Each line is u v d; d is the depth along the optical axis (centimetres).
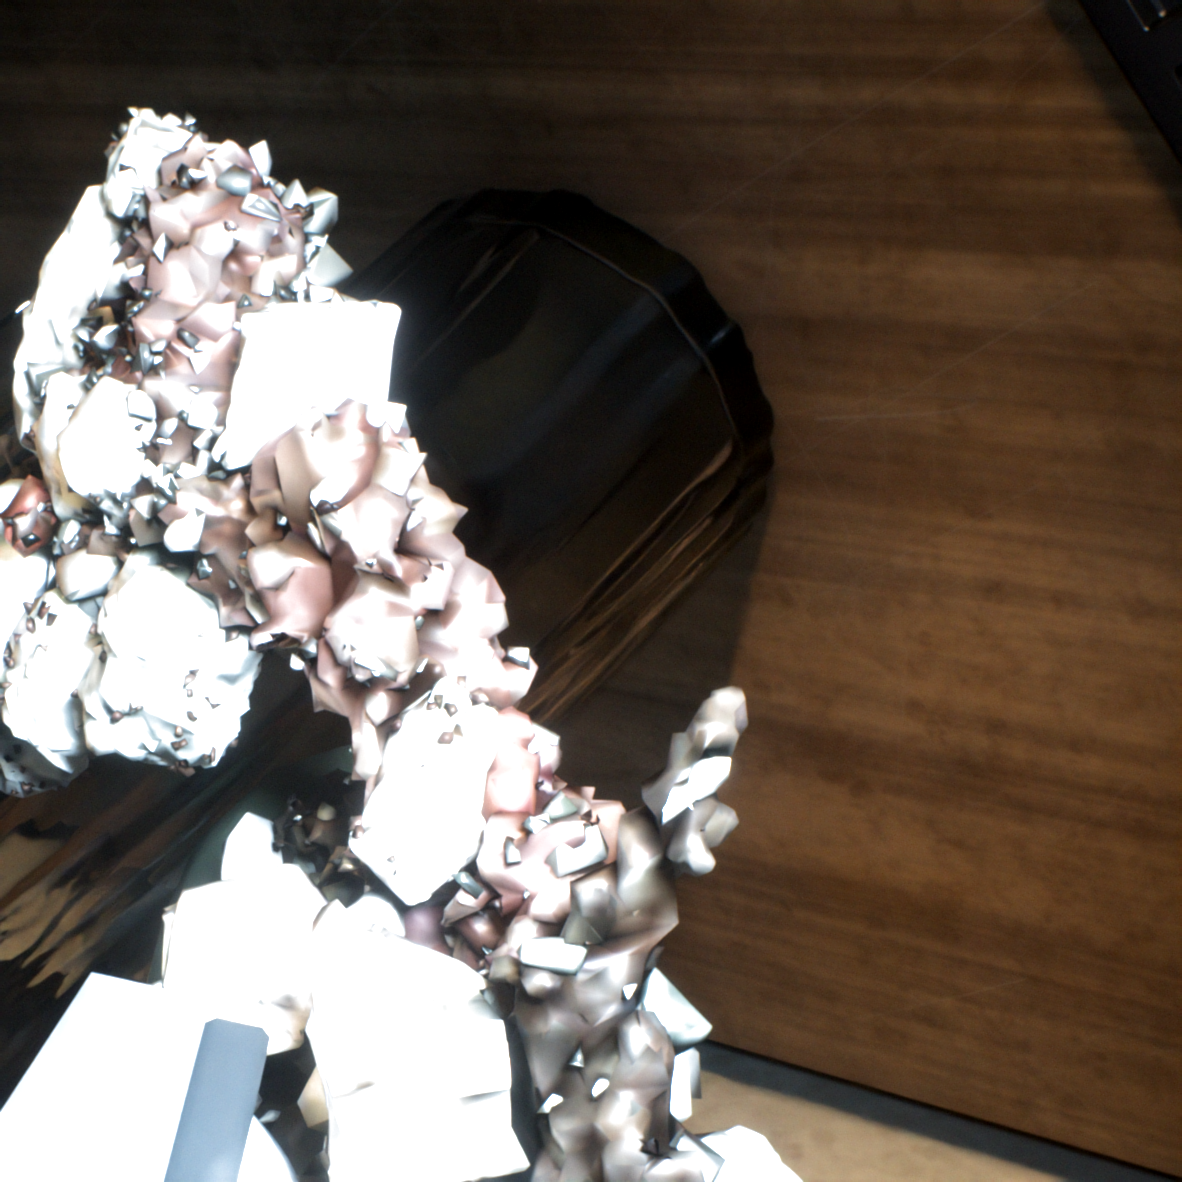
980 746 46.7
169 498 9.7
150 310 10.2
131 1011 7.7
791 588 47.1
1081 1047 50.2
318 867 11.2
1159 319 39.0
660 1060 8.1
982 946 50.1
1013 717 45.8
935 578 44.8
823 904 52.1
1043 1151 55.5
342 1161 8.4
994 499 43.0
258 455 9.4
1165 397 39.8
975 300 40.7
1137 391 40.0
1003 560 43.7
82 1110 7.2
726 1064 60.0
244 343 9.7
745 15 39.9
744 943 54.4
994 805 47.5
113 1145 7.1
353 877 10.9
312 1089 9.9
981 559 44.0
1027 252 39.6
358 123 46.2
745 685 49.4
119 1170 7.0
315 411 9.1
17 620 11.4
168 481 9.7
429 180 46.0
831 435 44.2
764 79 40.5
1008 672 45.2
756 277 43.0
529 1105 8.5
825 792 49.9
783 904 52.8
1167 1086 49.4
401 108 45.4
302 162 47.6
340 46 45.3
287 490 9.3
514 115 43.9
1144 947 47.5
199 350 10.2
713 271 43.5
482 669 9.3
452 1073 8.2
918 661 46.3
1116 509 41.6
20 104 51.3
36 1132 7.1
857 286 41.9
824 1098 58.3
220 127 48.3
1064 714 45.1
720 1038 57.0
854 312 42.3
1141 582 42.3
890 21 38.5
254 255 10.3
